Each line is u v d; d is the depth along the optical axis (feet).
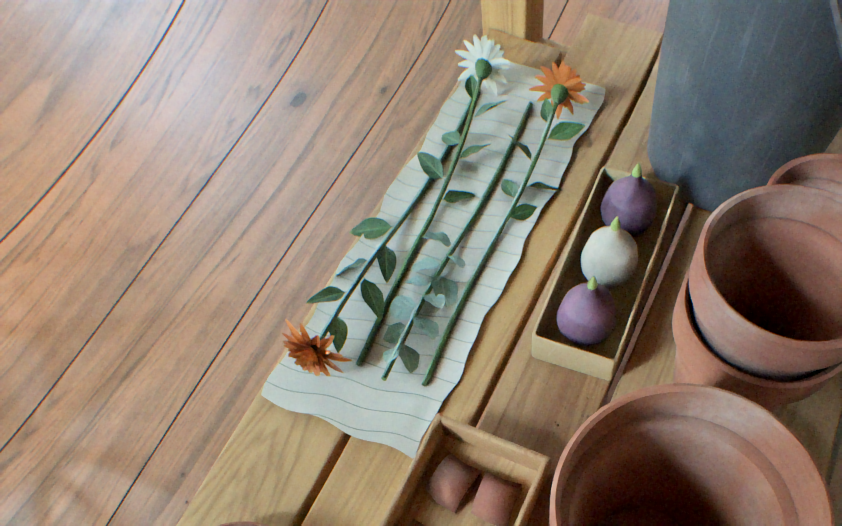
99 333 2.656
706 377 1.264
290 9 3.259
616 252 1.546
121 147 2.991
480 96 1.953
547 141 1.878
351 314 1.692
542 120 1.909
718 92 1.437
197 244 2.797
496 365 1.632
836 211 1.173
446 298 1.688
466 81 1.847
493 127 1.905
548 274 1.768
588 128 1.898
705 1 1.339
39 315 2.693
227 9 3.253
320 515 1.511
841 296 1.234
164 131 3.023
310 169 2.922
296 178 2.906
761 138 1.498
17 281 2.749
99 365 2.603
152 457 2.453
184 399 2.534
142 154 2.979
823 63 1.338
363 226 1.767
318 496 1.528
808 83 1.372
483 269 1.726
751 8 1.283
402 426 1.575
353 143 2.968
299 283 2.703
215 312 2.669
